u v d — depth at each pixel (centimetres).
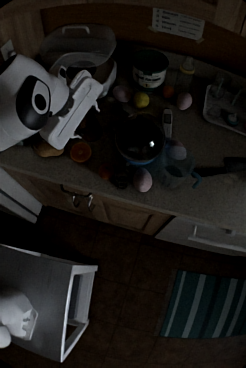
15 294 64.4
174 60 90.6
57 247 159.3
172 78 94.5
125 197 77.0
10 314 52.4
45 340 62.7
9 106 35.9
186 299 147.7
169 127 83.2
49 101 41.2
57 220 165.7
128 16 74.7
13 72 35.9
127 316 144.2
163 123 83.8
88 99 57.4
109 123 86.1
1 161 80.8
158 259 157.9
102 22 80.5
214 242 91.4
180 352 132.6
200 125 86.6
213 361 125.1
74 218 166.4
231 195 77.7
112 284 151.8
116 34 86.3
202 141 84.3
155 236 145.4
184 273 154.1
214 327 138.9
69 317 115.0
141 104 82.8
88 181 78.6
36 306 67.4
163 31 78.3
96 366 127.3
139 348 135.0
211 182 79.1
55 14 76.1
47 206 168.9
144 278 153.4
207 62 86.2
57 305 68.0
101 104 89.0
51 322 65.7
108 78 83.0
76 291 120.5
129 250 159.7
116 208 108.7
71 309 116.8
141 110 88.3
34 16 71.2
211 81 94.6
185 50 85.2
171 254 159.0
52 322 65.7
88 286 130.9
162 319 143.4
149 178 73.6
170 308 145.7
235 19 34.7
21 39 74.5
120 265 156.3
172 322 142.0
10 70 35.4
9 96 36.0
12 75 36.0
